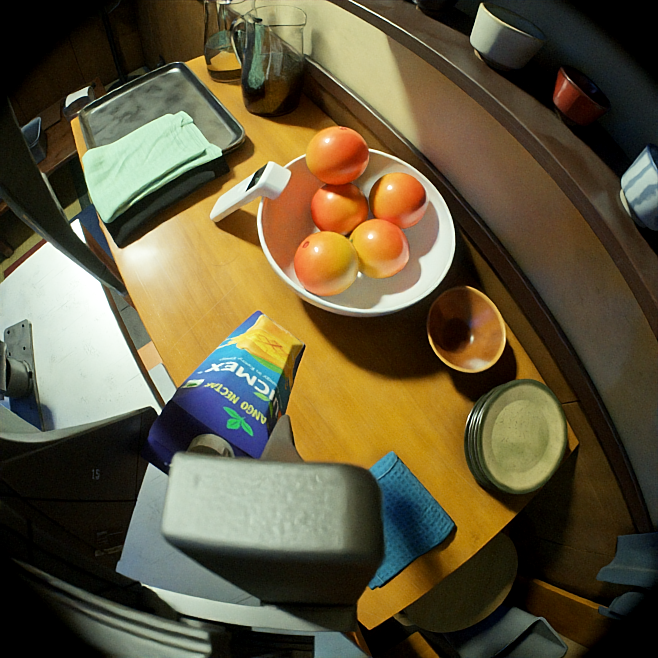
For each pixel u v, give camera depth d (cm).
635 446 38.5
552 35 20.5
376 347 49.9
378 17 22.5
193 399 12.9
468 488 46.3
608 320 35.7
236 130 54.6
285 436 11.0
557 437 44.5
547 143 19.9
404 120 46.8
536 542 84.4
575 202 20.3
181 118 53.1
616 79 18.5
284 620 5.6
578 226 33.3
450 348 49.8
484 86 20.7
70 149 109.1
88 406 43.7
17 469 6.0
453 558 43.1
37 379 43.0
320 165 41.6
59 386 43.5
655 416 33.3
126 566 37.9
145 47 146.8
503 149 36.2
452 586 70.5
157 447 12.5
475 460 43.5
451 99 37.4
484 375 51.1
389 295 48.6
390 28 22.7
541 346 49.6
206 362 17.8
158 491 42.4
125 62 156.5
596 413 42.9
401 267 46.4
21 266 46.9
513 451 43.7
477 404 47.4
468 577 71.5
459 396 49.7
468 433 46.4
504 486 41.2
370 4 23.0
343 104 55.5
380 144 55.0
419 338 51.2
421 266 49.6
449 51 21.7
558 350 45.1
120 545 10.1
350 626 5.6
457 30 23.6
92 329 46.7
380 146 55.4
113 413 44.2
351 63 46.5
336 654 38.3
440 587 70.2
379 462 45.5
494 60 20.8
